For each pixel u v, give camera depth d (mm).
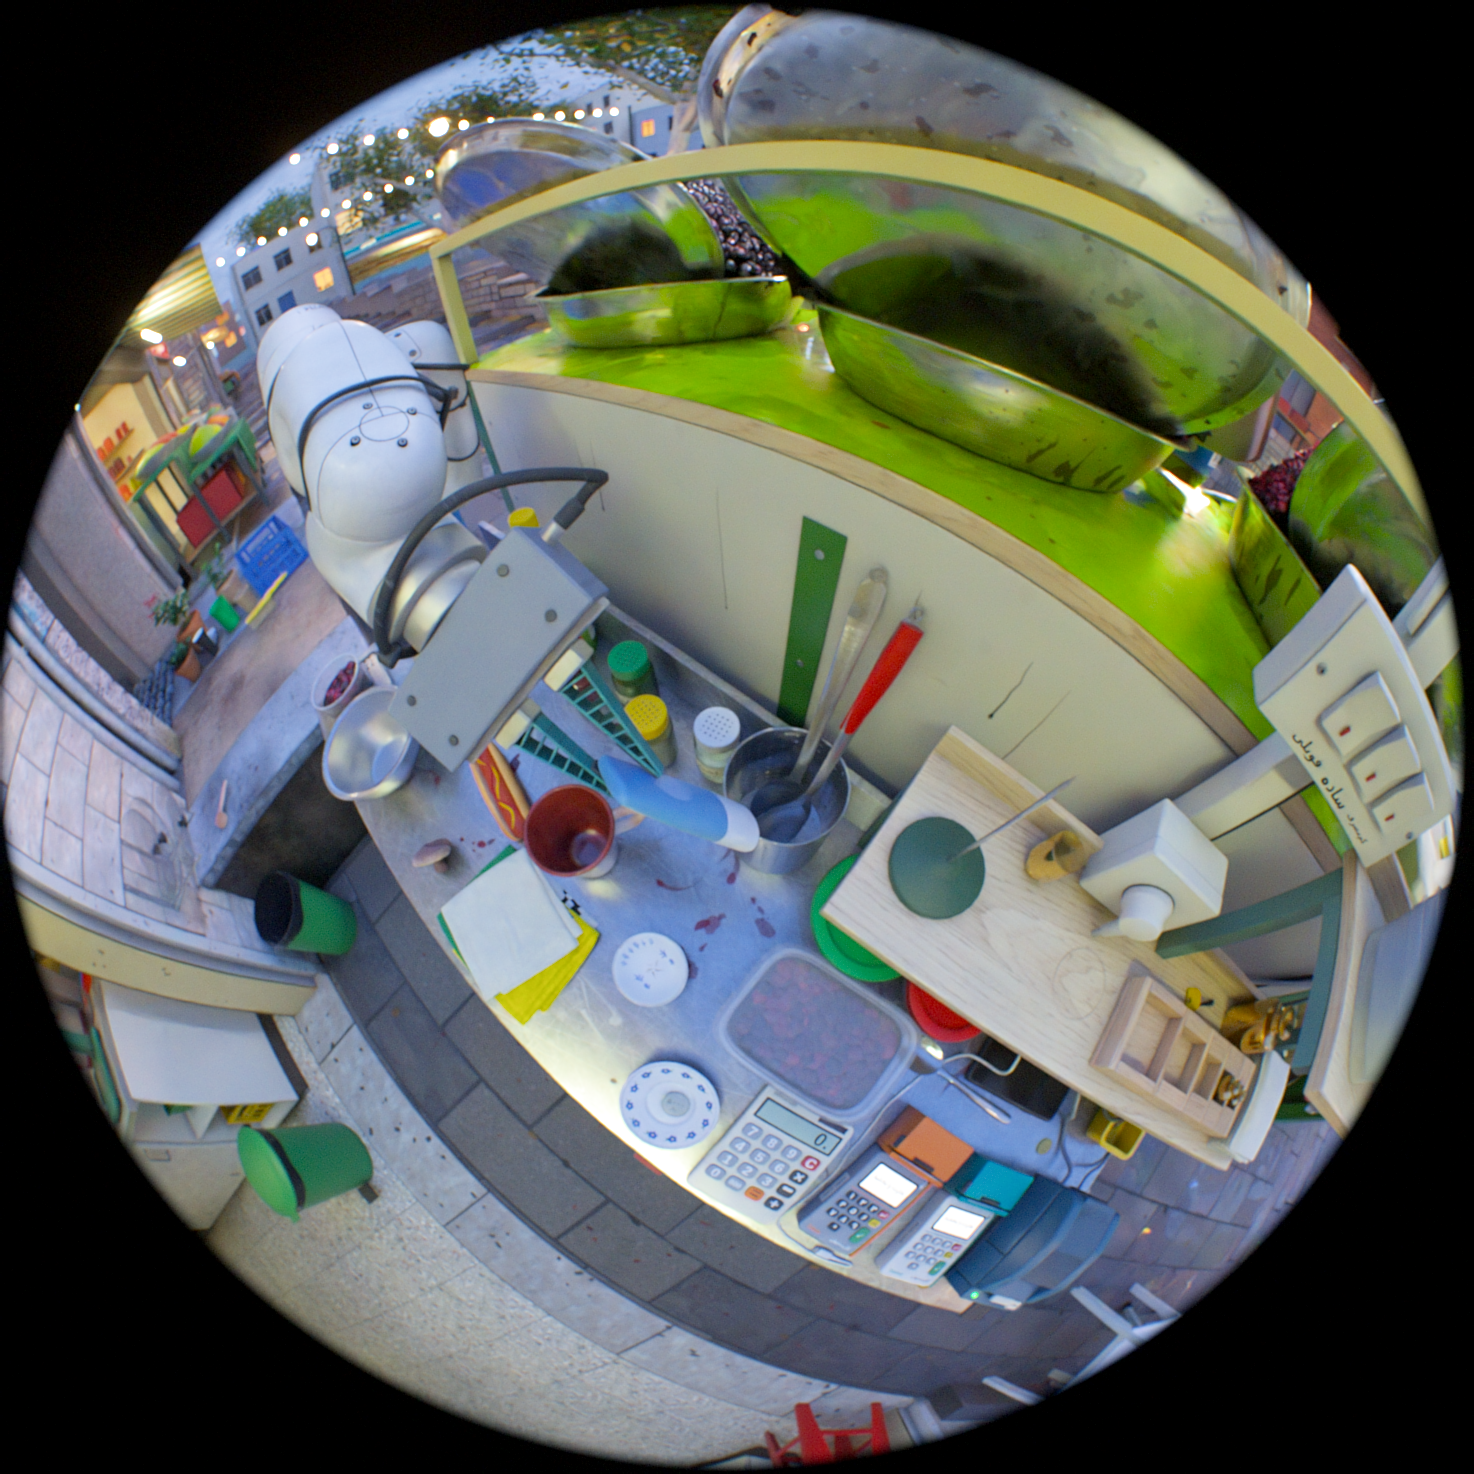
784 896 481
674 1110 365
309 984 1051
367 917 1242
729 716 479
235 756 940
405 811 523
